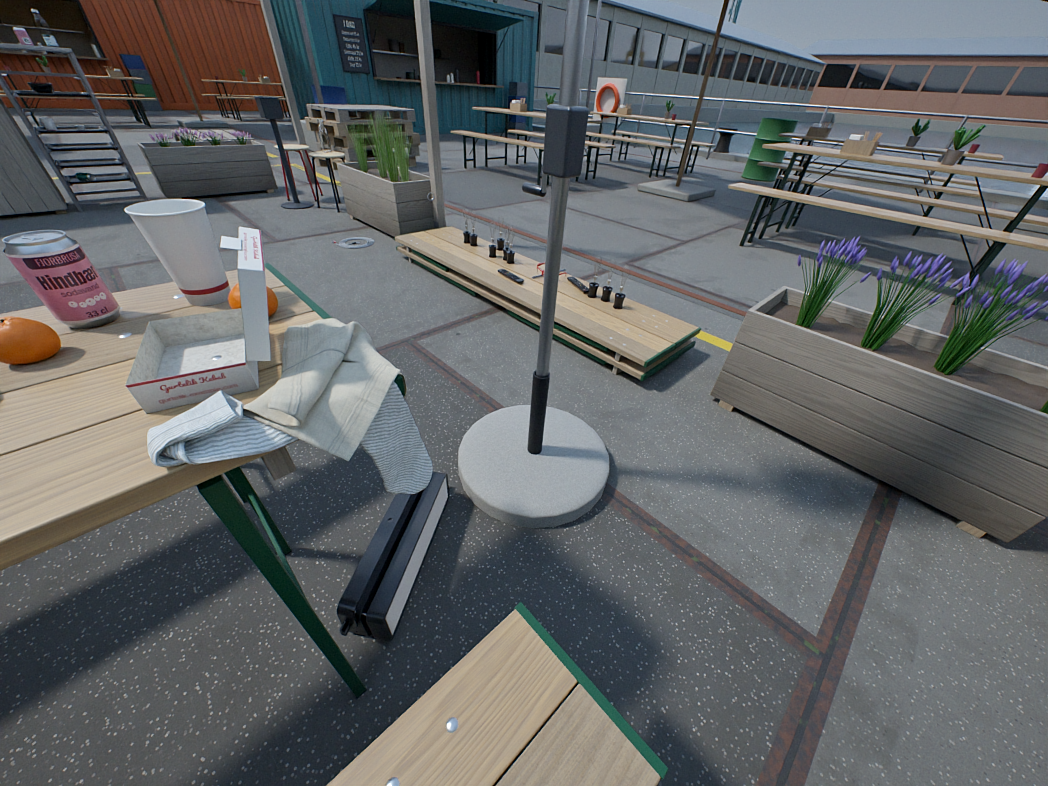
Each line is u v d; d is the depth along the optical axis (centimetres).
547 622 100.1
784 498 135.9
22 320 45.6
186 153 372.7
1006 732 87.4
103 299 53.7
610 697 88.4
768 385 155.7
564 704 48.5
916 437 128.3
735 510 130.7
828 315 163.2
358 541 114.6
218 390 43.6
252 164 409.6
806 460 151.1
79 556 106.7
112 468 35.8
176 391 41.7
